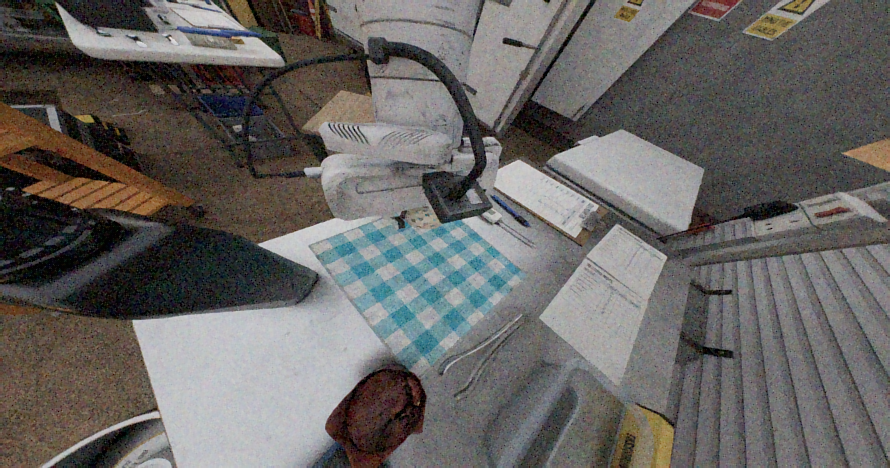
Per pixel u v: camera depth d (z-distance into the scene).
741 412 0.423
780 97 1.381
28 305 0.065
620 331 0.305
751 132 1.543
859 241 0.284
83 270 0.072
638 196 0.611
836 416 0.353
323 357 0.207
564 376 0.248
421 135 0.103
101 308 0.075
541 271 0.343
